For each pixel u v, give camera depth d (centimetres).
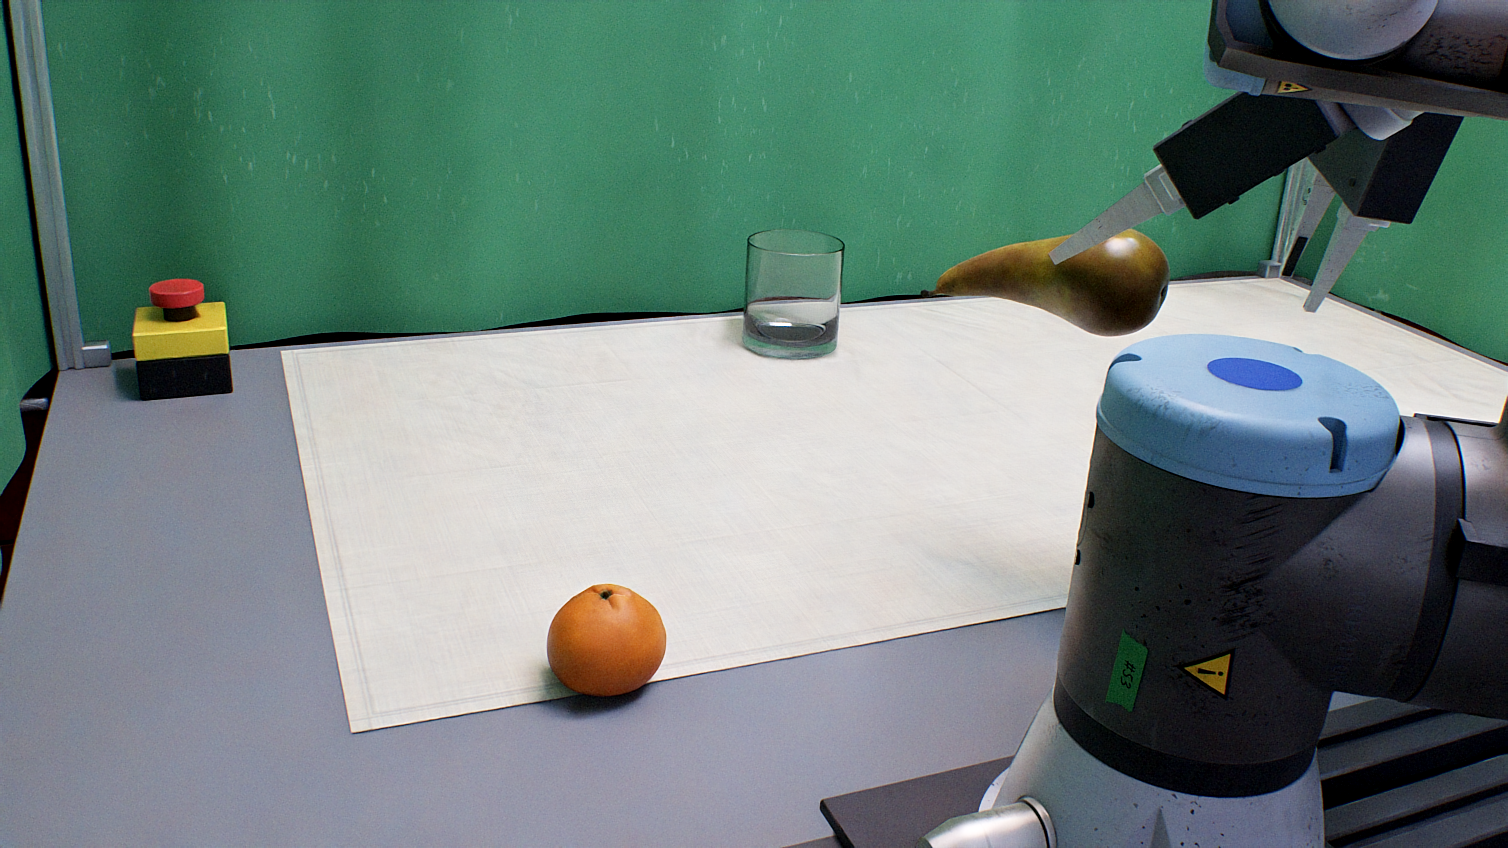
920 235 131.8
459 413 98.3
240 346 124.1
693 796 58.7
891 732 64.1
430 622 70.9
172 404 97.2
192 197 104.2
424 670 66.6
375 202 110.6
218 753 59.4
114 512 80.7
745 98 119.1
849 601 75.5
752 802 58.6
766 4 117.1
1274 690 39.0
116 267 104.4
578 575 76.6
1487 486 36.8
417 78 107.7
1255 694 39.0
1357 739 59.4
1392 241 136.3
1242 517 36.9
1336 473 36.4
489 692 65.1
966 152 129.4
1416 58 48.6
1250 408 37.1
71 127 98.7
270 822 55.3
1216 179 62.1
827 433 98.5
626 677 63.7
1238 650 38.4
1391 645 37.1
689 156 119.4
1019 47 127.4
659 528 82.7
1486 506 36.4
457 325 115.7
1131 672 40.2
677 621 72.5
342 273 112.5
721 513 85.2
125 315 106.2
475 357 109.8
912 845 49.6
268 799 56.7
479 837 55.3
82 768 57.6
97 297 104.3
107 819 54.6
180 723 61.3
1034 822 43.1
